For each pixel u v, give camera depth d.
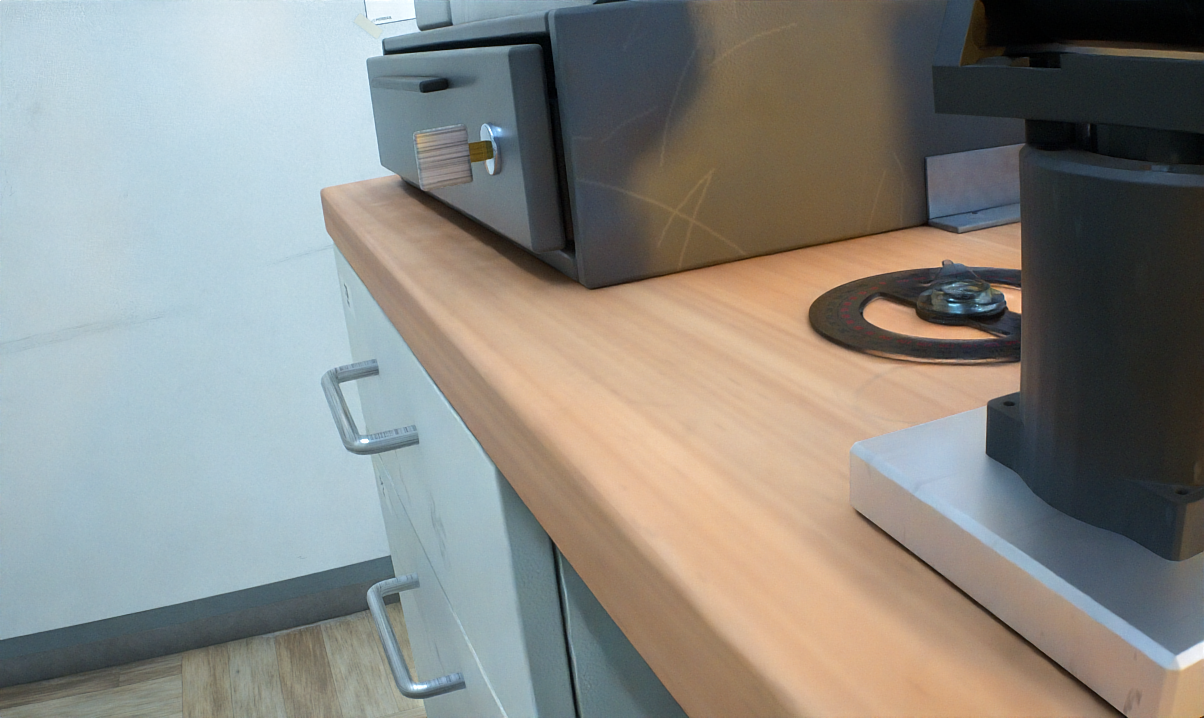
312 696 1.689
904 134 0.429
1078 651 0.143
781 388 0.281
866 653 0.163
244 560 1.851
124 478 1.741
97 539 1.749
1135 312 0.145
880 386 0.274
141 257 1.662
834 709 0.151
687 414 0.272
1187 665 0.123
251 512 1.834
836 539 0.201
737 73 0.397
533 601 0.374
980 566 0.166
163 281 1.685
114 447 1.722
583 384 0.303
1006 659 0.155
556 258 0.430
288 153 1.703
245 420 1.790
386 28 1.703
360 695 1.683
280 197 1.717
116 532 1.758
